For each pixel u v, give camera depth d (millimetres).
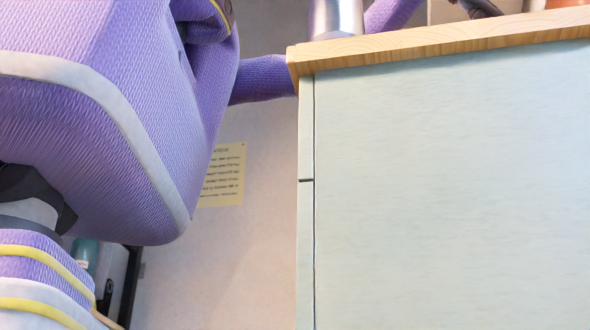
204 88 989
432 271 563
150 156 745
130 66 669
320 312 564
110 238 899
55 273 678
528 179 592
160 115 755
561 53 660
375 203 611
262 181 2062
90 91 628
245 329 1804
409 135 644
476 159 614
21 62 622
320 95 696
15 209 726
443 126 642
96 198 776
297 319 566
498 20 675
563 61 654
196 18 889
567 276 537
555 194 578
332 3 746
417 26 2280
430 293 553
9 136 671
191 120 869
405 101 668
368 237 593
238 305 1847
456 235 576
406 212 599
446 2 1281
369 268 576
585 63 647
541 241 558
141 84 694
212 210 2041
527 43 674
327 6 745
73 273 722
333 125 671
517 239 563
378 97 678
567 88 636
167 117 778
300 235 610
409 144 639
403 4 989
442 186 606
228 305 1854
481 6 942
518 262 552
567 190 578
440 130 640
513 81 653
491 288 545
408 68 691
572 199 572
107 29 650
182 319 1861
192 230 2016
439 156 624
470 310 538
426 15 2298
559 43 667
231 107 2258
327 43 708
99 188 749
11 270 631
